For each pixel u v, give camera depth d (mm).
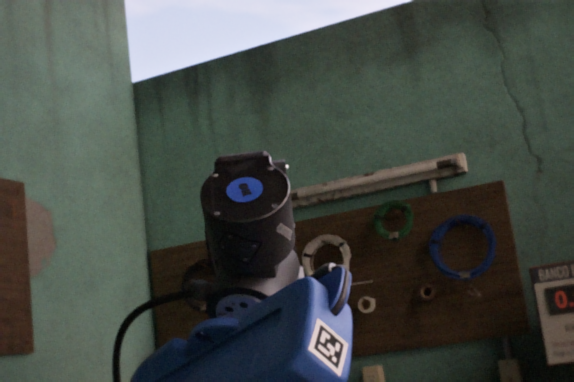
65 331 2599
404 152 2739
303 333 460
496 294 2538
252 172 559
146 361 588
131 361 2872
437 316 2602
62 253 2659
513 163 2590
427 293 2625
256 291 558
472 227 2596
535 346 2488
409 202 2690
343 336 479
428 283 2589
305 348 452
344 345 474
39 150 2657
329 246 2781
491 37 2675
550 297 2289
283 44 2980
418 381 2616
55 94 2786
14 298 2400
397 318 2653
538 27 2618
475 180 2631
